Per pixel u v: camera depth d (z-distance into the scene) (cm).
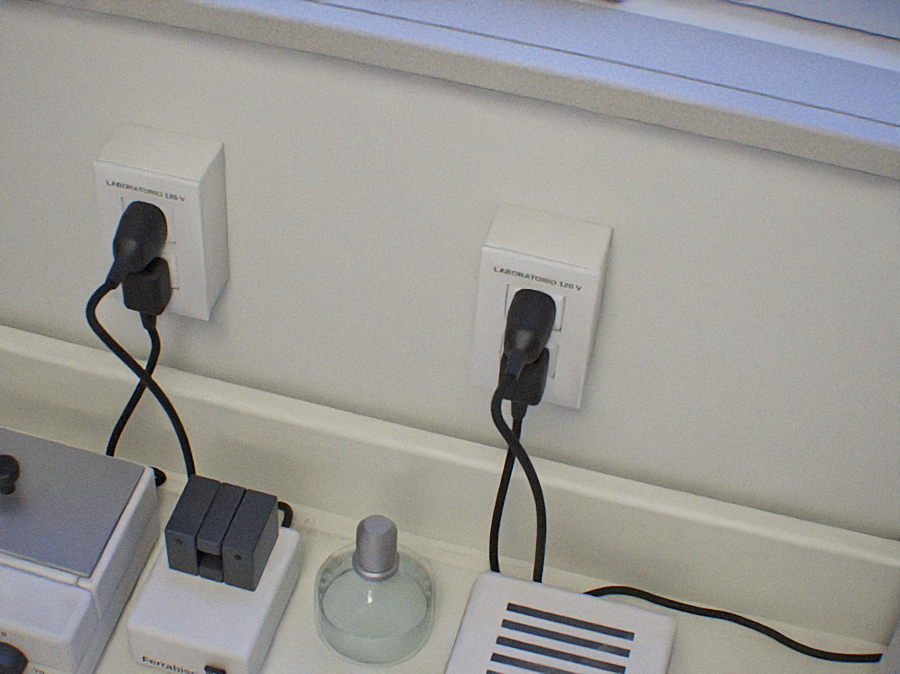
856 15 93.0
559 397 103.3
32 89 103.8
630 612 103.6
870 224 93.3
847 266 95.8
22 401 120.3
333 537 117.6
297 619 112.6
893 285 95.8
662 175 95.1
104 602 106.9
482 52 90.6
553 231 98.1
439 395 112.8
